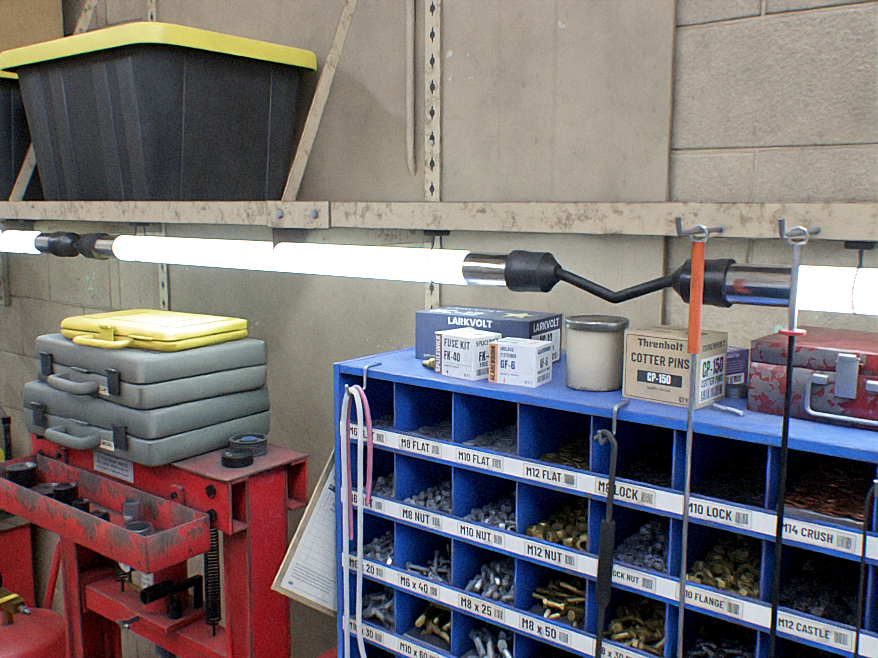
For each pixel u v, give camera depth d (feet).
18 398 9.787
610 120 4.905
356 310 6.300
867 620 2.859
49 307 9.133
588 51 4.942
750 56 4.442
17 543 9.479
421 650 4.097
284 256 4.594
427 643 4.138
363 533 4.500
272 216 4.586
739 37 4.465
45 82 5.916
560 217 3.530
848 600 3.102
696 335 2.991
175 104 5.298
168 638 5.706
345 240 5.092
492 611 3.806
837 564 3.422
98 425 5.232
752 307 4.576
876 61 4.089
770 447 2.994
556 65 5.078
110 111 5.509
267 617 5.181
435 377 3.919
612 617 3.738
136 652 8.814
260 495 5.048
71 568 6.320
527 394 3.578
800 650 3.436
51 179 6.124
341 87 6.150
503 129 5.352
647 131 4.776
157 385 4.979
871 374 2.987
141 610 5.794
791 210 2.971
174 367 5.056
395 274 4.146
